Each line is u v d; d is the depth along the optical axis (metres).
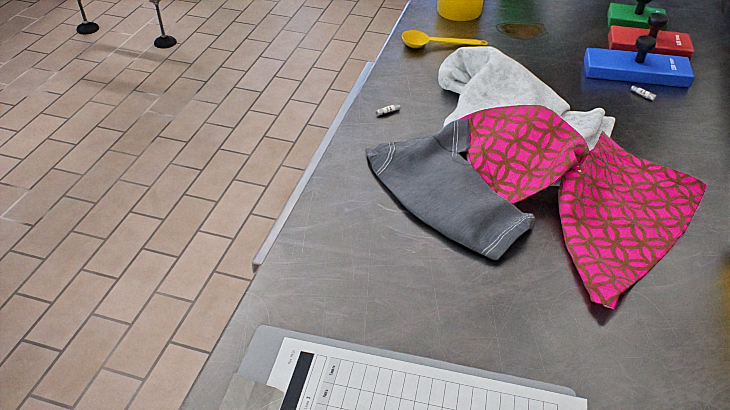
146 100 2.531
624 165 0.845
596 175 0.798
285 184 2.169
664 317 0.671
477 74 0.905
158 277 1.861
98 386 1.599
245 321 0.662
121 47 2.833
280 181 2.180
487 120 0.848
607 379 0.616
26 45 2.835
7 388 1.594
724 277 0.712
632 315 0.672
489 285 0.700
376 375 0.612
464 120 0.855
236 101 2.533
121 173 2.202
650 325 0.663
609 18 1.126
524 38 1.102
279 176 2.199
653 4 1.198
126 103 2.514
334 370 0.616
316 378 0.609
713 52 1.071
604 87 0.991
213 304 1.790
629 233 0.750
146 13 3.073
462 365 0.626
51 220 2.030
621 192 0.808
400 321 0.664
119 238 1.975
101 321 1.745
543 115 0.826
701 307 0.681
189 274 1.870
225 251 1.939
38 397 1.576
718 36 1.110
